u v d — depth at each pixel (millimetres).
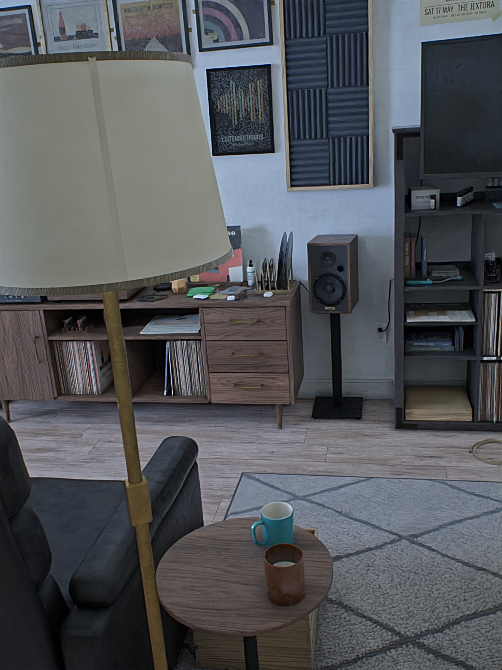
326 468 3141
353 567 2436
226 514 2823
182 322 3661
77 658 1486
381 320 3717
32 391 3733
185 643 2137
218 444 3450
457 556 2455
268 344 3375
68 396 3717
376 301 3689
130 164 793
